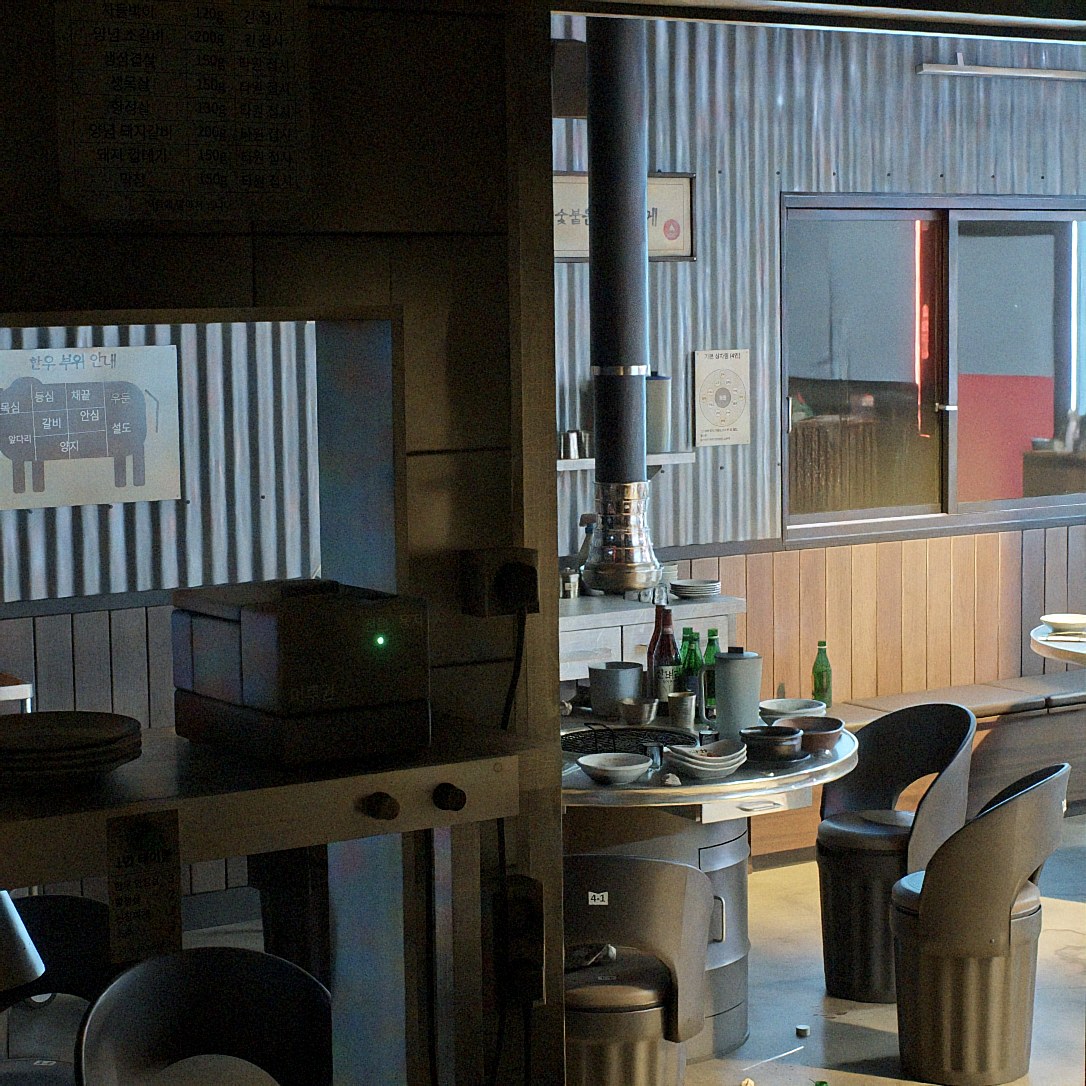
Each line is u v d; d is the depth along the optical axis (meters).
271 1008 4.074
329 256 2.254
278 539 7.008
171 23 2.152
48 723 2.009
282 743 1.945
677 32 7.593
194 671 2.059
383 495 2.327
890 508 8.304
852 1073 5.607
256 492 6.953
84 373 6.637
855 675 8.176
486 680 2.381
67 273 2.120
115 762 1.911
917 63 8.126
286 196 2.225
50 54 2.096
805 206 7.955
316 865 6.069
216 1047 4.083
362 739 1.985
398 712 2.003
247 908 7.033
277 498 6.996
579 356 7.493
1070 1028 5.916
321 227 2.247
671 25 7.588
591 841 5.617
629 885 4.723
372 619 1.982
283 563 7.015
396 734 2.003
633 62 5.657
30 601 6.610
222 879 6.983
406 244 2.296
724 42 7.709
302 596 2.015
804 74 7.886
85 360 6.635
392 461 2.308
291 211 2.228
